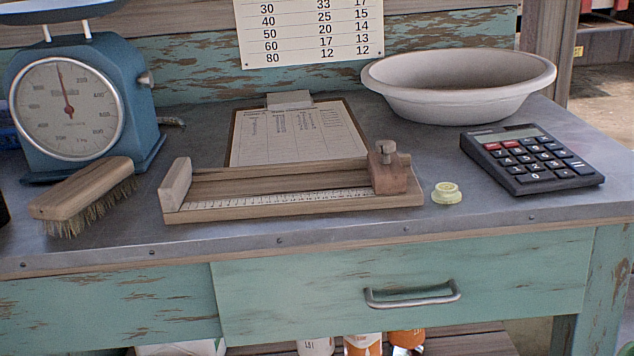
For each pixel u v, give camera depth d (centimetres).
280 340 71.0
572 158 69.2
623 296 72.6
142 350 113.3
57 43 76.8
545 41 114.7
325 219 63.7
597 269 70.4
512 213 62.5
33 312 69.6
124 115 78.2
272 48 109.9
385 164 66.8
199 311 71.0
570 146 78.1
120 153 81.1
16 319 69.9
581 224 63.8
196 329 72.2
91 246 62.0
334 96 111.1
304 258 65.8
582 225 63.9
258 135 90.7
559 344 80.2
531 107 95.3
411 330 111.4
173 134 96.6
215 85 112.6
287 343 123.8
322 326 70.4
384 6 107.8
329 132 89.4
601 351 76.6
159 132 92.0
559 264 68.3
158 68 110.5
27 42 106.9
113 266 62.7
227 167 72.9
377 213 64.1
